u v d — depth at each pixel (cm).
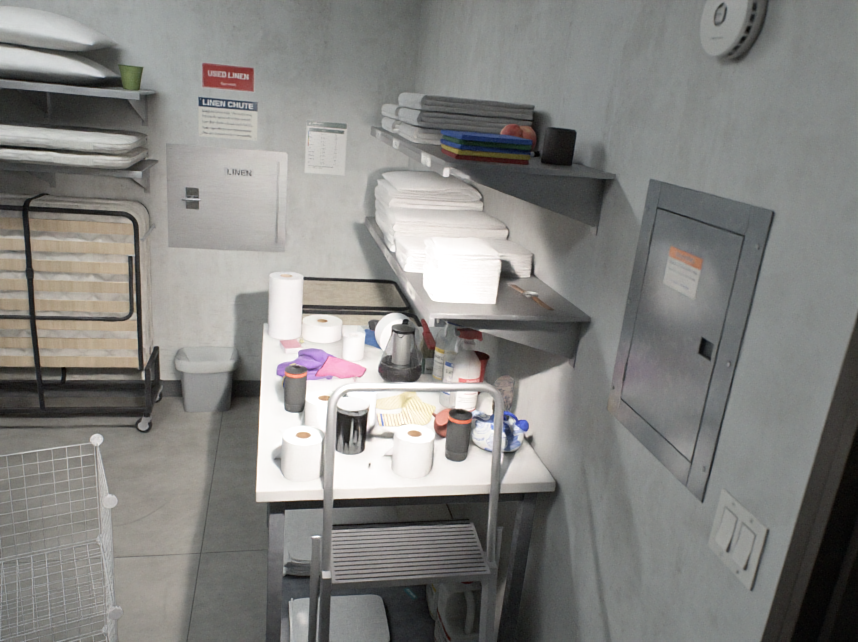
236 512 307.7
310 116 377.6
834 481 93.5
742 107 115.4
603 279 161.8
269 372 230.2
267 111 372.3
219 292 397.7
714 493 120.1
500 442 173.2
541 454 195.7
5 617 238.4
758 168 111.2
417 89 376.5
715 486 119.9
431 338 259.1
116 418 379.2
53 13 312.8
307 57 367.9
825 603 99.7
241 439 370.0
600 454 161.2
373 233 247.4
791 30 104.9
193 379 386.5
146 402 364.8
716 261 120.4
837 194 95.6
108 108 356.2
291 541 246.4
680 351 130.3
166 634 237.7
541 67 202.5
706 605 121.6
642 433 142.7
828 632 99.8
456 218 219.7
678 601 129.8
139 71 331.6
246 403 411.4
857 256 92.1
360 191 396.0
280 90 370.3
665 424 134.6
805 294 100.9
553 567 185.8
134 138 330.4
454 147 157.2
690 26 130.3
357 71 375.2
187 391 388.4
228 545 285.6
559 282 186.3
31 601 246.4
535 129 205.9
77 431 362.1
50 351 349.2
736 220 115.5
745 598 111.9
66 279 339.5
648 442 140.4
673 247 133.3
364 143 388.0
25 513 293.4
